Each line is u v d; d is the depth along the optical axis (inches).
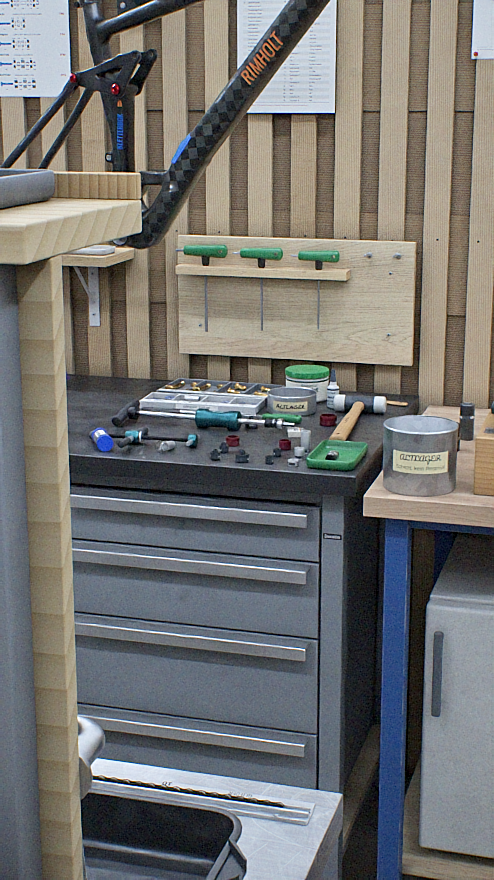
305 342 114.52
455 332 112.93
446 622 93.41
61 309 25.19
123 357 122.03
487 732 94.50
